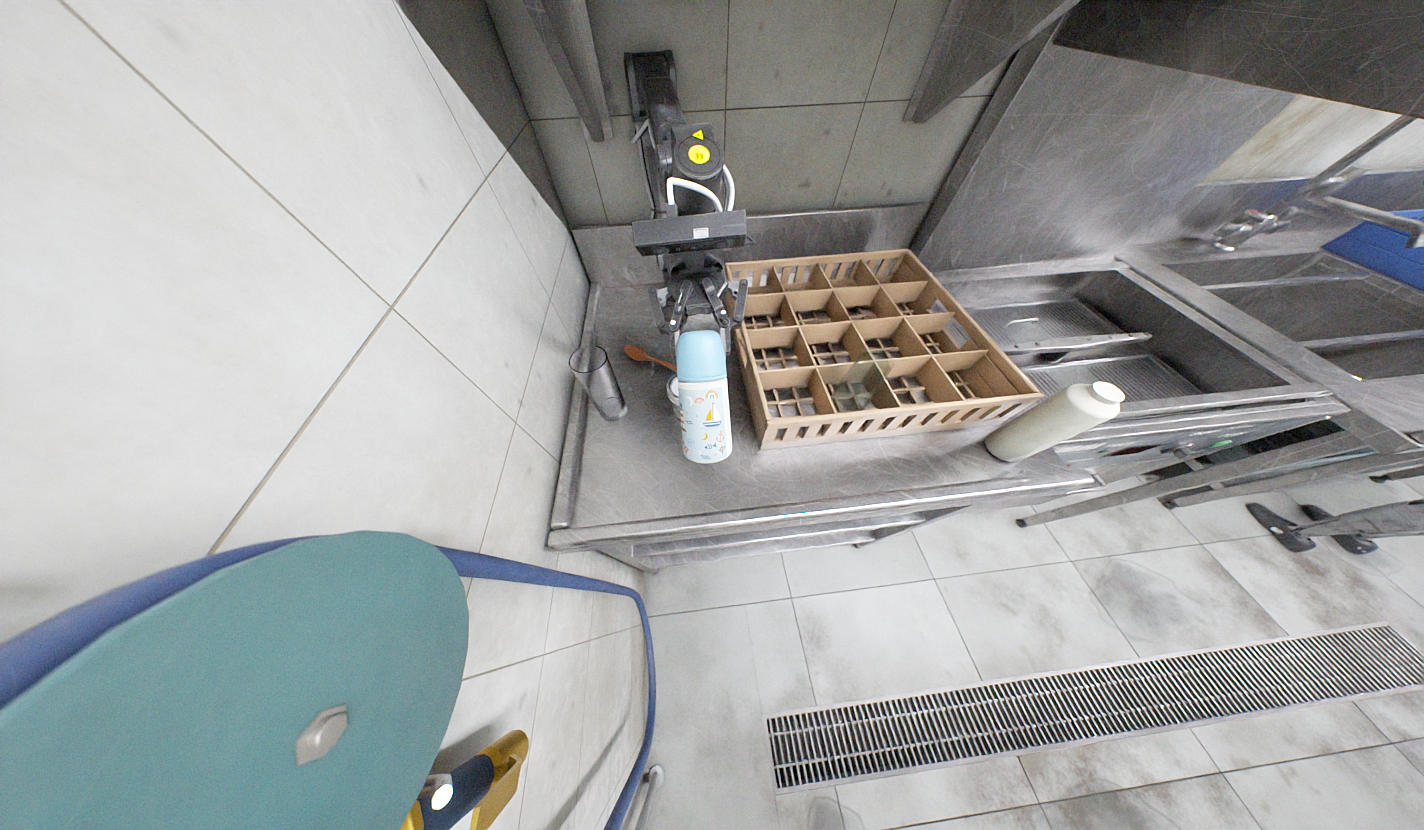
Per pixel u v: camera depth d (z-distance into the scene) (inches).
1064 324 35.25
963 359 23.71
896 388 25.53
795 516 18.98
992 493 19.59
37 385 4.64
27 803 2.98
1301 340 37.32
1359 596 44.68
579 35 19.33
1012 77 22.67
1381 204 36.16
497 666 13.77
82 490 4.90
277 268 7.58
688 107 23.35
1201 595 45.05
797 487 20.86
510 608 15.07
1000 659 41.35
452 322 13.18
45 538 4.59
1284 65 12.93
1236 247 35.72
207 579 4.26
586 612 24.19
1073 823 33.48
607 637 28.38
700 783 35.57
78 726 3.25
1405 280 32.09
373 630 6.16
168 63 6.21
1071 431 17.63
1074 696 39.64
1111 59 21.52
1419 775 34.99
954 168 27.96
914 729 38.32
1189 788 34.74
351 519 8.62
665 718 38.67
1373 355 33.53
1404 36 10.82
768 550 42.22
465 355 13.76
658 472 21.64
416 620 7.08
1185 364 30.61
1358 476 46.66
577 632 22.22
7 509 4.36
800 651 42.19
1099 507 40.23
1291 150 30.91
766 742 37.36
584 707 22.11
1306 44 12.46
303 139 8.41
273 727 4.66
